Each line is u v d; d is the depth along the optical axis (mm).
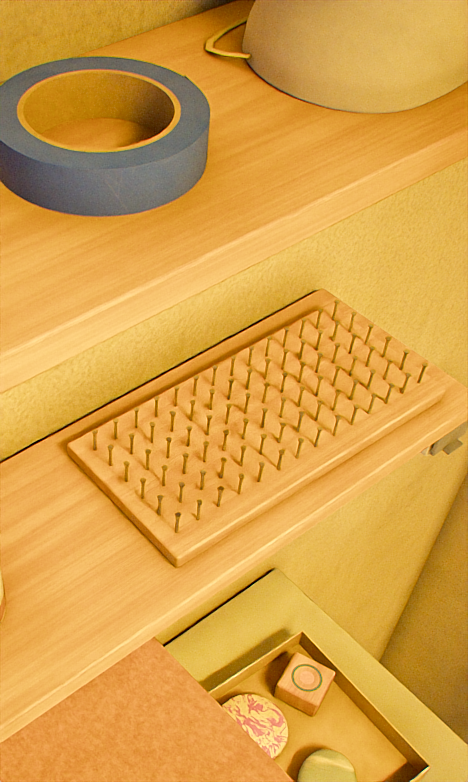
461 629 1616
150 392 677
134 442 628
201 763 660
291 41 422
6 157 368
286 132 413
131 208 369
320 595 1330
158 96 398
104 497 613
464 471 1399
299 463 619
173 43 467
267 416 646
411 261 846
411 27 404
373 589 1498
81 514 603
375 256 796
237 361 682
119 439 630
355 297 821
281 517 604
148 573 574
